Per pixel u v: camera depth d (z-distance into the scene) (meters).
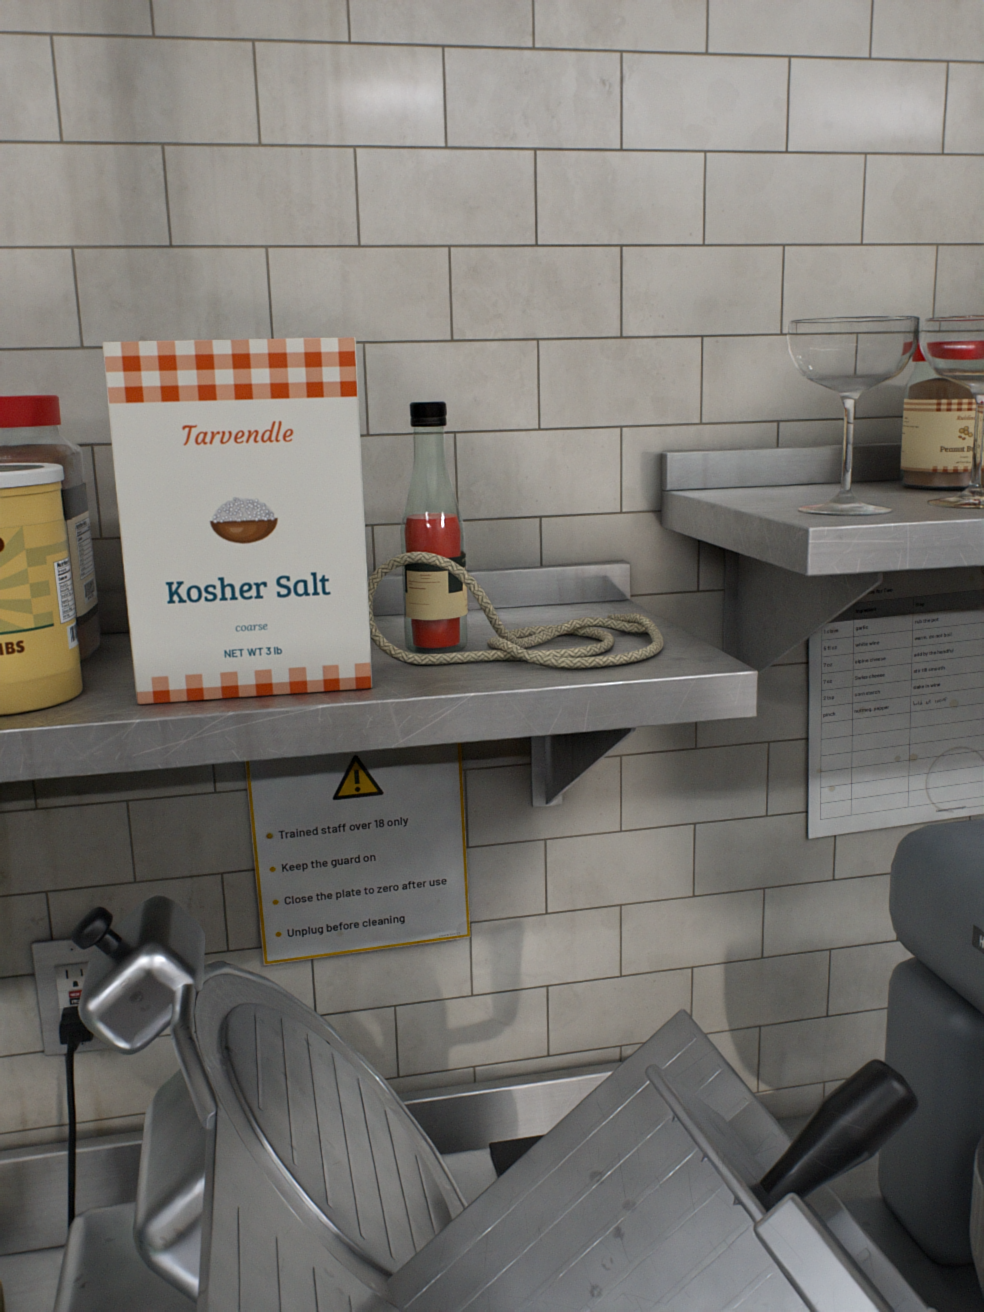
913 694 1.223
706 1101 0.693
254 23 0.964
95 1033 0.833
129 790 1.079
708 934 1.239
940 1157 0.996
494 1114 1.205
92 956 0.897
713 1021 1.264
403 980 1.178
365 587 0.810
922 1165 1.017
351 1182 0.809
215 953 1.131
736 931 1.245
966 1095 0.976
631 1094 0.718
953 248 1.130
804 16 1.054
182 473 0.771
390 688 0.828
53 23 0.934
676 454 1.101
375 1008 1.178
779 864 1.238
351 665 0.821
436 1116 1.192
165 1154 0.861
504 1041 1.216
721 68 1.049
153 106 0.962
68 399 0.997
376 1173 0.854
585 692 0.828
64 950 1.095
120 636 1.019
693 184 1.066
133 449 0.763
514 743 1.147
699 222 1.074
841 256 1.109
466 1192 1.034
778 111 1.067
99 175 0.964
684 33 1.036
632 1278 0.659
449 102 1.008
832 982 1.284
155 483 0.770
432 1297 0.711
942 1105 0.987
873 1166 1.223
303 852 1.123
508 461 1.086
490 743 1.142
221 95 0.970
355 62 0.986
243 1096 0.775
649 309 1.082
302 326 1.023
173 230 0.985
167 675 0.799
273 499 0.785
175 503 0.774
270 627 0.804
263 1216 0.678
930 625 1.209
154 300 0.994
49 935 1.093
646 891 1.213
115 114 0.957
